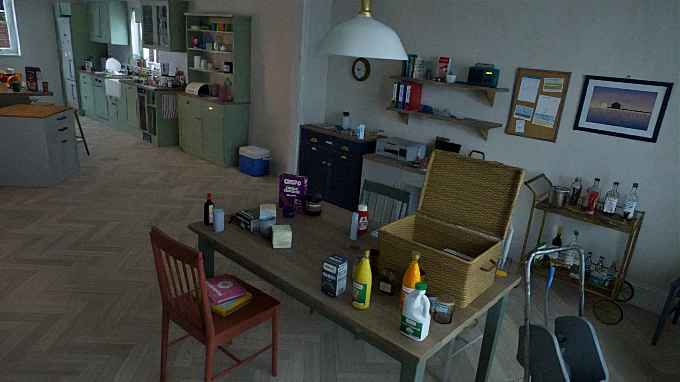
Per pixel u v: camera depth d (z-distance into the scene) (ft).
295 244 7.663
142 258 11.939
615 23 10.810
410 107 14.271
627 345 9.889
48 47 30.396
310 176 16.945
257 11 19.318
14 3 28.448
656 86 10.469
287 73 18.772
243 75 20.145
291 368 8.360
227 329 6.895
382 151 14.545
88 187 16.848
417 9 14.244
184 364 8.241
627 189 11.275
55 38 30.552
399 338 5.385
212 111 20.469
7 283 10.313
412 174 13.353
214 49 20.903
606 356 9.453
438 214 7.417
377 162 14.158
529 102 12.434
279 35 18.677
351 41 6.084
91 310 9.584
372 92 16.016
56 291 10.160
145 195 16.507
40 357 8.124
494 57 12.896
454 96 13.941
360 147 15.012
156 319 9.461
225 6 20.726
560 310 11.074
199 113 21.181
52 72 30.950
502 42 12.669
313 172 16.795
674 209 10.700
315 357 8.706
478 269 6.162
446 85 13.136
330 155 16.009
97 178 17.926
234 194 17.376
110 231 13.365
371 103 16.134
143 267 11.491
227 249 7.379
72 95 29.881
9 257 11.445
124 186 17.268
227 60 21.287
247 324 7.256
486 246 6.810
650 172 10.886
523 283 12.267
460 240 7.074
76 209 14.755
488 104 13.265
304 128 16.595
